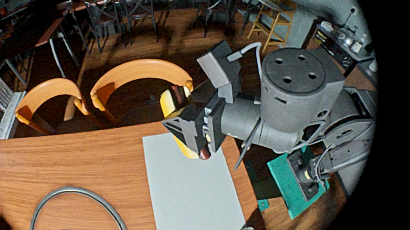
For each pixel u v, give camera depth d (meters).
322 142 1.085
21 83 1.846
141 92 1.651
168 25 2.637
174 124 0.251
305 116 0.097
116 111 1.500
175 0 2.779
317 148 1.095
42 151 0.489
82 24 1.921
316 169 0.281
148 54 2.080
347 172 0.710
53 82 0.703
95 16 2.102
